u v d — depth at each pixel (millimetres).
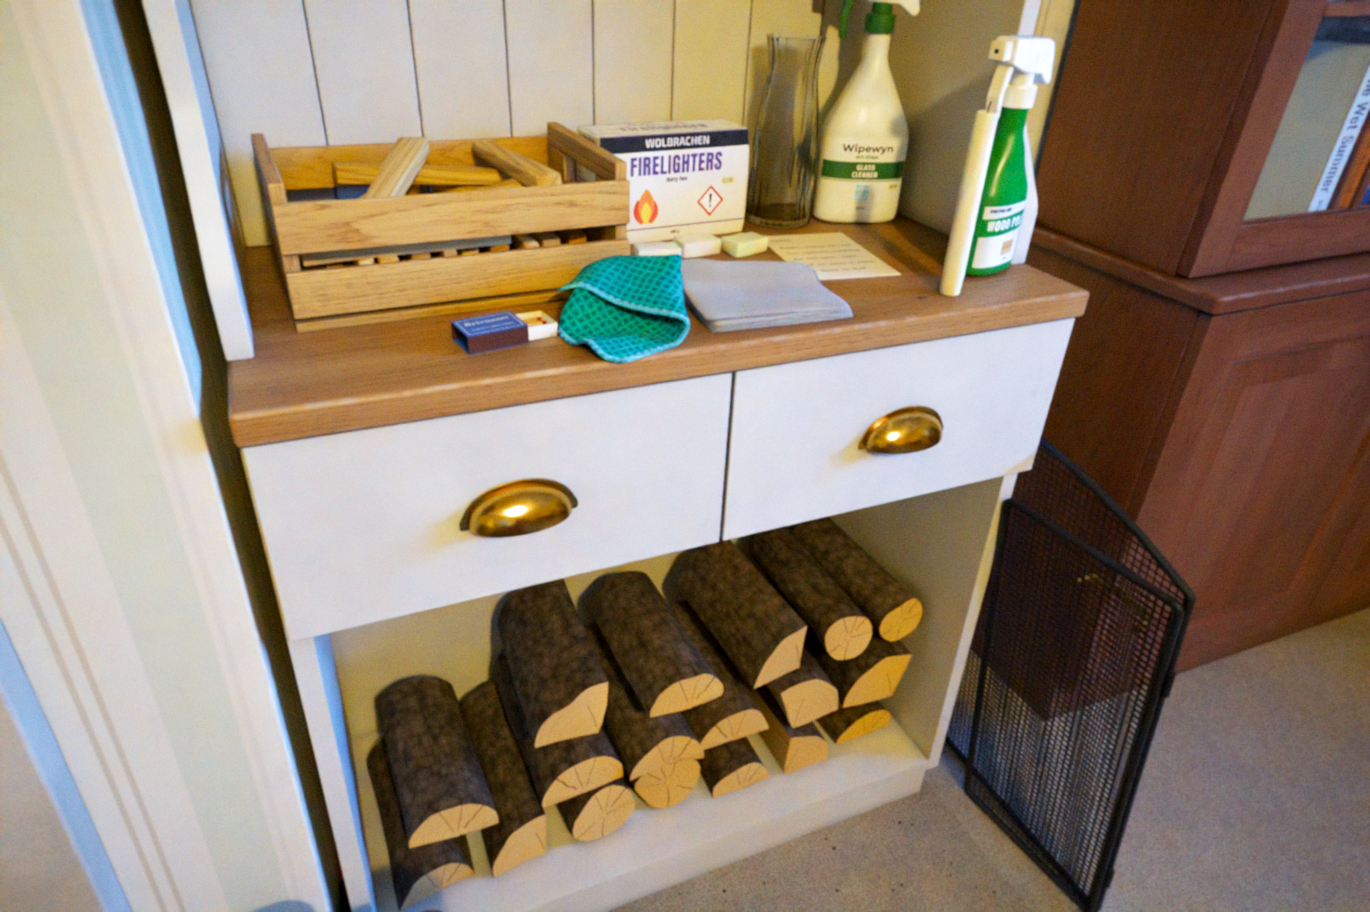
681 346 748
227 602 699
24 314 551
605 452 767
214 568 681
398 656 1245
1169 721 1506
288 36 847
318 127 893
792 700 1172
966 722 1370
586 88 979
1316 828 1339
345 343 727
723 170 992
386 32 877
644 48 983
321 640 912
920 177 1081
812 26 1049
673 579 1389
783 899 1202
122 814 756
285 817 830
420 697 1159
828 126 1039
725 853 1225
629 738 1129
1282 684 1594
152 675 704
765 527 891
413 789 1047
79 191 531
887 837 1290
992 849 1281
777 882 1222
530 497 740
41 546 622
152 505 639
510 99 953
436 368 693
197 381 651
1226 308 1085
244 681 741
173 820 781
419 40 892
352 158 882
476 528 735
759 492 864
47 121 510
